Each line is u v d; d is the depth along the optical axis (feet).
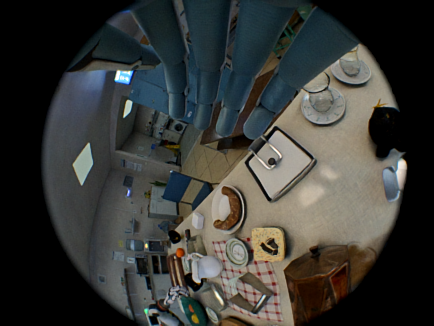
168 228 6.451
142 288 3.423
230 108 0.218
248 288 0.635
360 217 0.283
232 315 0.537
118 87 4.485
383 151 0.201
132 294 2.576
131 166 9.131
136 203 8.166
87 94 2.160
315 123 0.657
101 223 4.776
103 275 2.208
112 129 6.148
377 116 0.167
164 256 6.397
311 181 0.617
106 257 3.391
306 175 0.657
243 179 1.138
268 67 4.585
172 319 0.519
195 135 10.586
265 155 0.909
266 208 0.843
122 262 4.015
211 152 7.033
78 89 1.455
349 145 0.432
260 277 0.620
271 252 0.540
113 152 7.413
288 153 0.743
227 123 0.238
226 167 5.431
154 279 3.726
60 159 1.430
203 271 0.816
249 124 0.190
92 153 4.253
